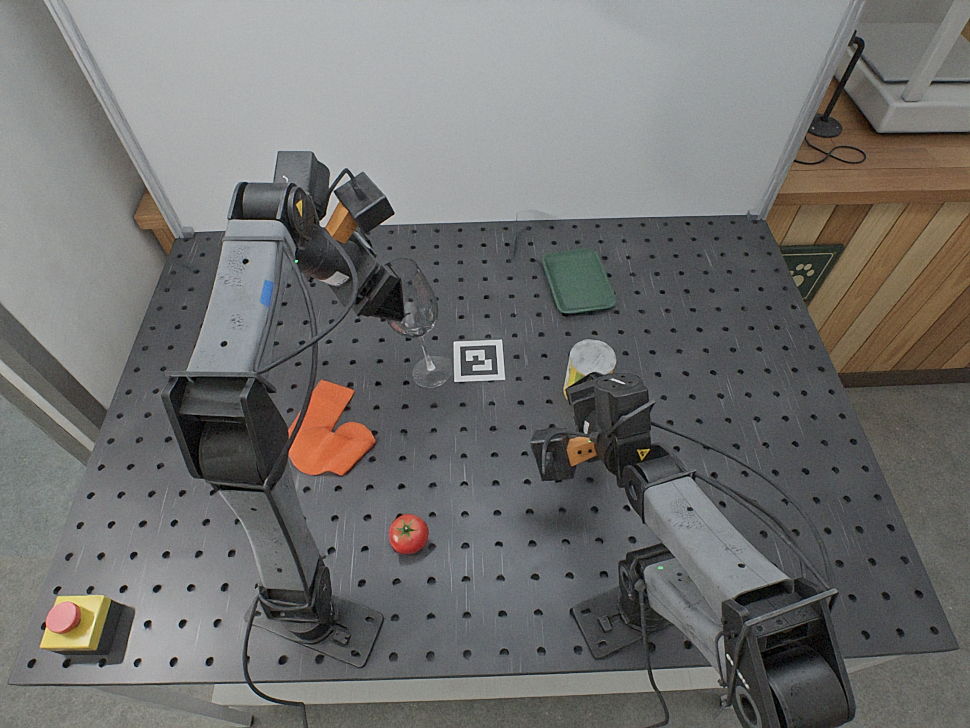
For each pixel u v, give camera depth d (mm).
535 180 1235
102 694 957
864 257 1588
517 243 1279
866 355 1970
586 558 881
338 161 1181
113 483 960
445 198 1265
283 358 523
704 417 1020
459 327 1144
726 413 1024
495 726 1528
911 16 3355
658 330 1134
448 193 1255
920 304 1760
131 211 1343
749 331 1130
